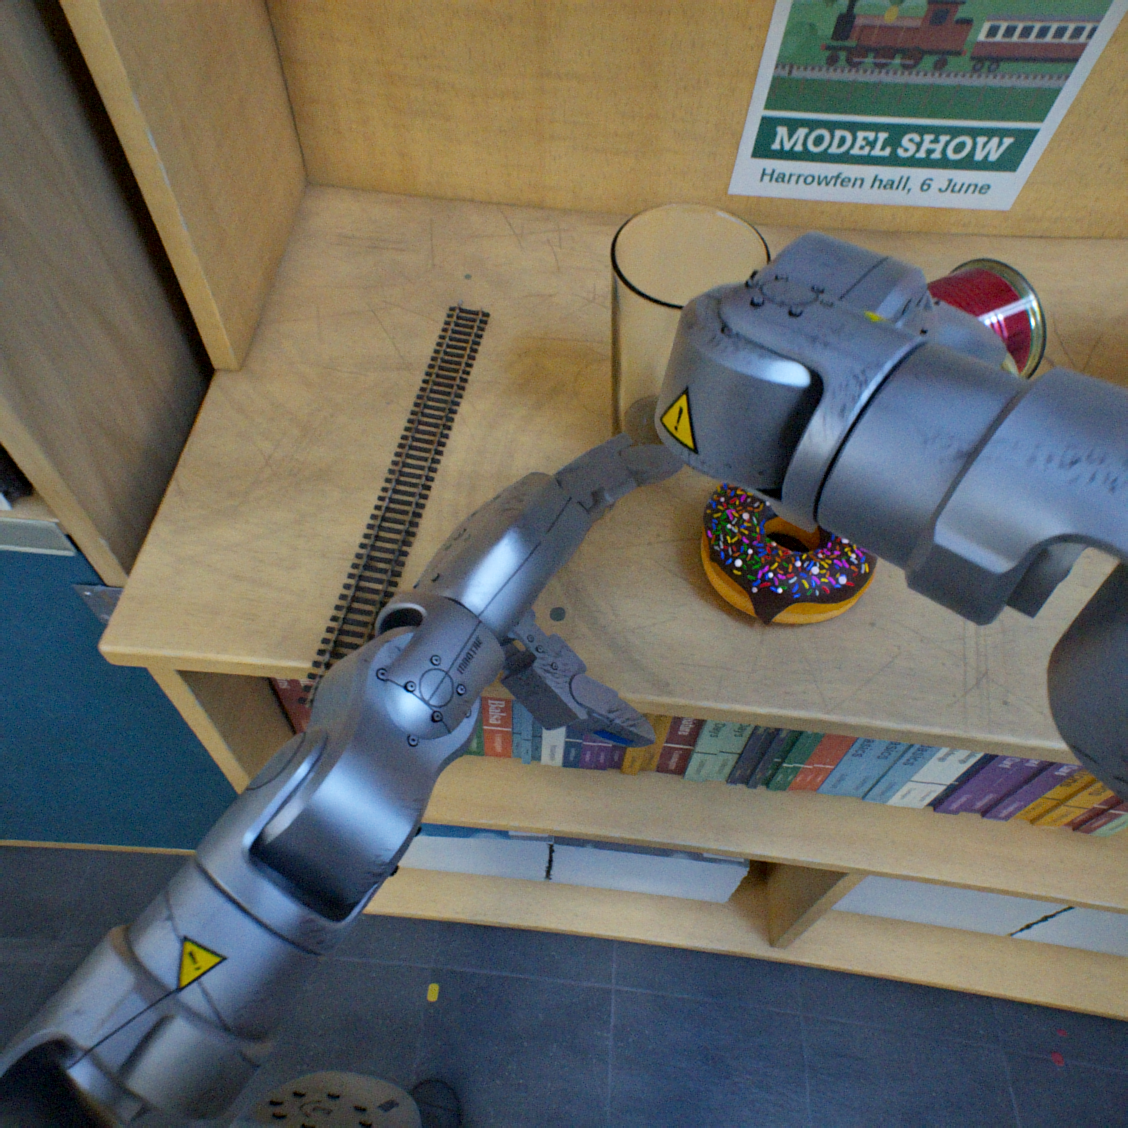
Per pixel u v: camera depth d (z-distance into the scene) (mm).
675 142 708
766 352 259
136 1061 289
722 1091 1109
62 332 511
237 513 586
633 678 529
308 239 733
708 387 266
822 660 539
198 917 305
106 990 297
